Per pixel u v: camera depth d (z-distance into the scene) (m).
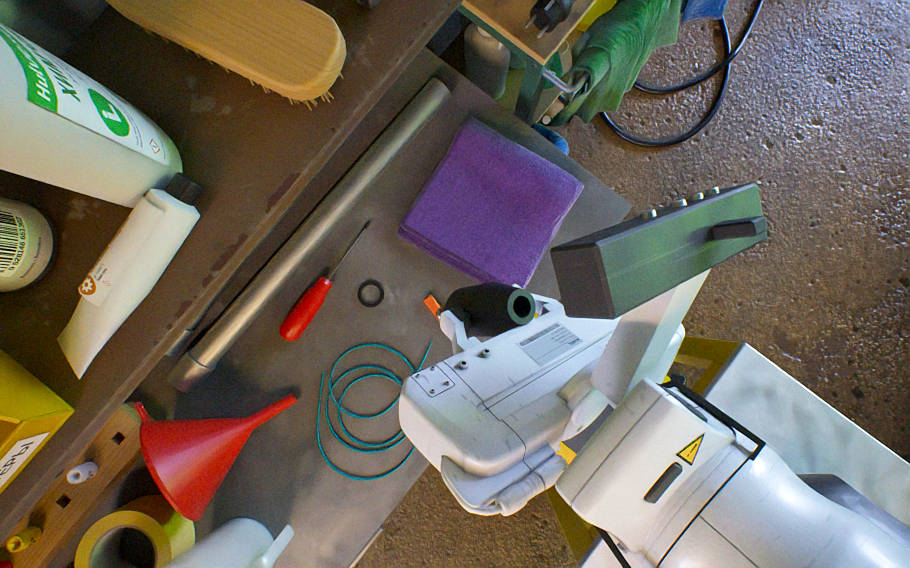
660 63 1.579
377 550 1.458
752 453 0.222
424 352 0.663
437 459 0.259
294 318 0.640
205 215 0.344
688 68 1.577
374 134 0.688
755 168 1.550
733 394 0.661
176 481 0.541
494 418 0.260
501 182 0.666
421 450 0.270
